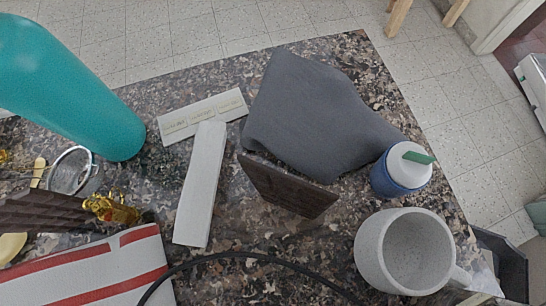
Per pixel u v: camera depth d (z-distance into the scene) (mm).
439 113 1452
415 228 307
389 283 222
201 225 276
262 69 413
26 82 176
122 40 1514
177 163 341
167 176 332
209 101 378
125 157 324
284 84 399
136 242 270
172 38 1540
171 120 362
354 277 299
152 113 368
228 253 294
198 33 1568
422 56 1624
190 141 355
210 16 1636
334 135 346
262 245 308
